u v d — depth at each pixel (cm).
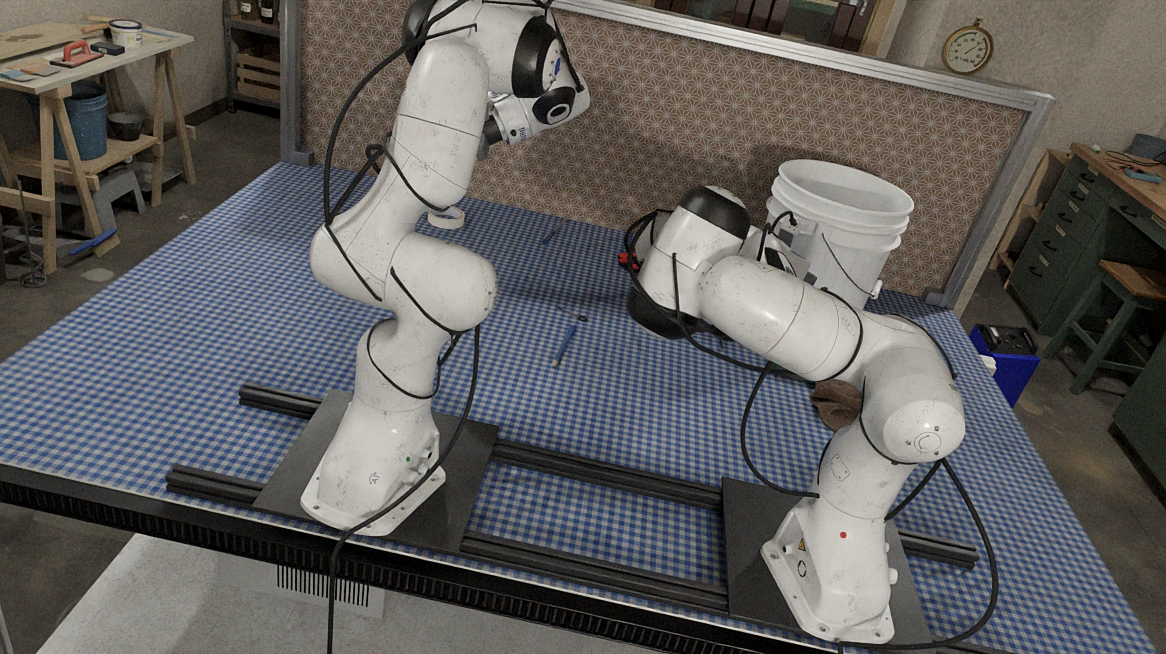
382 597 175.0
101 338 142.3
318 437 125.5
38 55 301.9
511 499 126.9
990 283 480.0
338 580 173.9
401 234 103.5
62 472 114.9
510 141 154.4
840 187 194.9
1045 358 405.8
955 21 198.6
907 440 95.6
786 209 177.3
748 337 100.5
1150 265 403.7
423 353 107.6
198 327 150.3
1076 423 356.7
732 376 170.3
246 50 480.8
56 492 112.1
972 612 124.5
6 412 122.9
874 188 190.7
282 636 170.9
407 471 114.2
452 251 102.3
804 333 98.6
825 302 100.1
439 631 179.0
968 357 198.1
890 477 106.5
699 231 104.4
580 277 196.3
